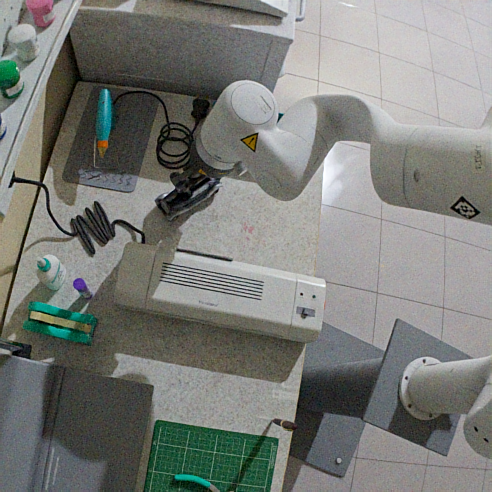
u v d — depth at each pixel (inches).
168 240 30.86
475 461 56.75
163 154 32.13
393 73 69.26
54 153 31.97
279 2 25.10
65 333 28.40
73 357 29.17
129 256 27.71
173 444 28.17
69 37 30.27
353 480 56.13
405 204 14.84
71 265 30.35
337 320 60.28
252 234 31.11
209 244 30.88
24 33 18.20
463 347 60.01
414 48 70.94
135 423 26.50
